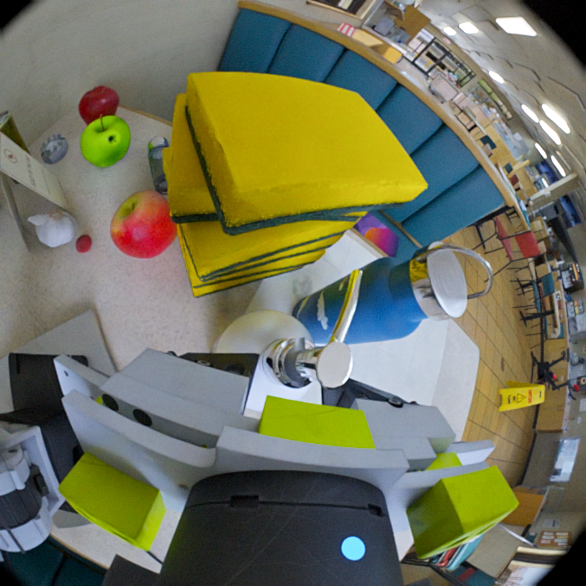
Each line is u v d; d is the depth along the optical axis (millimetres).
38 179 164
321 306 228
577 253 3684
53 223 183
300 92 118
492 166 480
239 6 314
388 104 498
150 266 259
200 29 340
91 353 203
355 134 123
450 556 535
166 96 498
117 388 56
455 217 698
